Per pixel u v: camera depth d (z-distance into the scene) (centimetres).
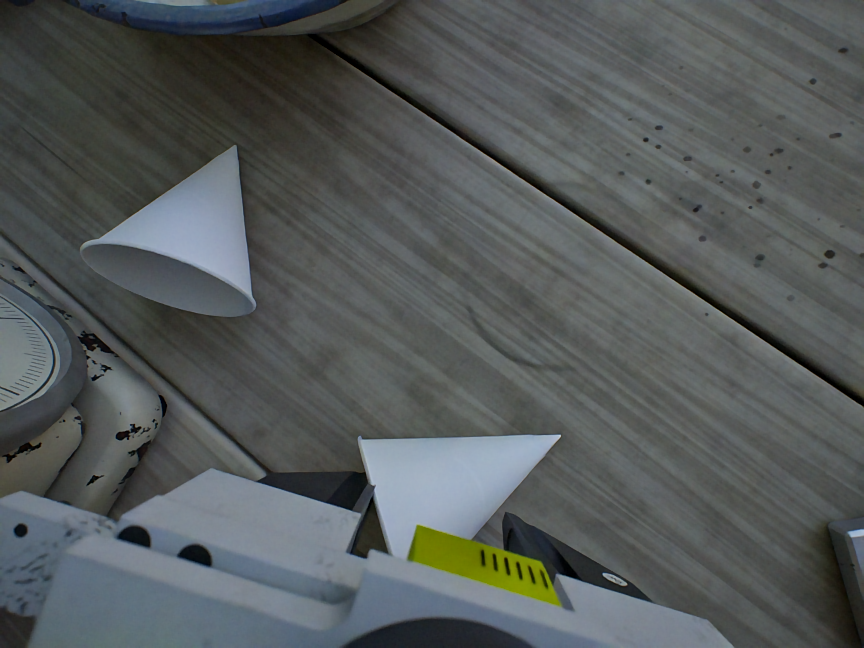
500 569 7.6
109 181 23.4
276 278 21.6
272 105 22.3
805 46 18.8
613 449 18.9
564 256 19.7
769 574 17.7
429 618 6.3
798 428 17.9
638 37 19.8
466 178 20.6
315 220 21.5
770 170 18.7
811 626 17.4
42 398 15.4
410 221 20.8
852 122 18.3
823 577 17.4
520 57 20.6
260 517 8.9
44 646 6.3
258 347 21.5
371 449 16.0
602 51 20.0
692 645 9.0
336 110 21.7
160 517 7.7
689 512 18.3
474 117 20.7
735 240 18.7
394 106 21.3
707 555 18.1
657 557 18.3
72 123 24.0
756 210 18.7
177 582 6.4
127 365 21.3
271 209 21.9
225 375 21.7
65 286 23.4
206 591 6.4
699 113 19.2
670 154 19.3
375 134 21.4
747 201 18.7
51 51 24.5
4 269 21.6
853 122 18.3
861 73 18.4
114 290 22.9
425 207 20.8
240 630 6.3
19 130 24.4
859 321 17.8
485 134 20.6
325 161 21.7
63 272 23.4
